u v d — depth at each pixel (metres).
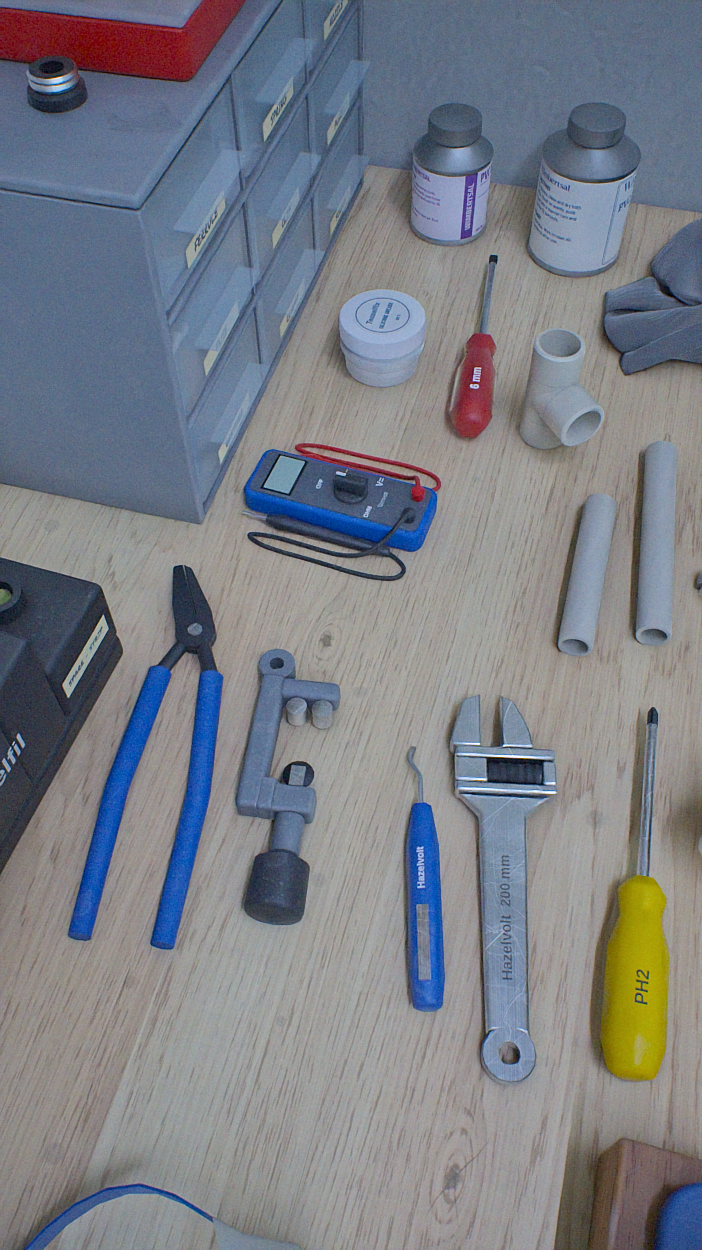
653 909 0.512
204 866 0.551
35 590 0.571
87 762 0.587
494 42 0.833
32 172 0.506
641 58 0.813
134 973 0.518
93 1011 0.508
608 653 0.628
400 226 0.885
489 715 0.603
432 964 0.502
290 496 0.679
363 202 0.906
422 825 0.546
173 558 0.674
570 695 0.611
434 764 0.585
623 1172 0.420
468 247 0.866
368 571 0.666
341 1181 0.464
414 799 0.572
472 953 0.523
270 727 0.581
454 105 0.817
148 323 0.556
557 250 0.827
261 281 0.708
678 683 0.615
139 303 0.546
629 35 0.802
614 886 0.542
